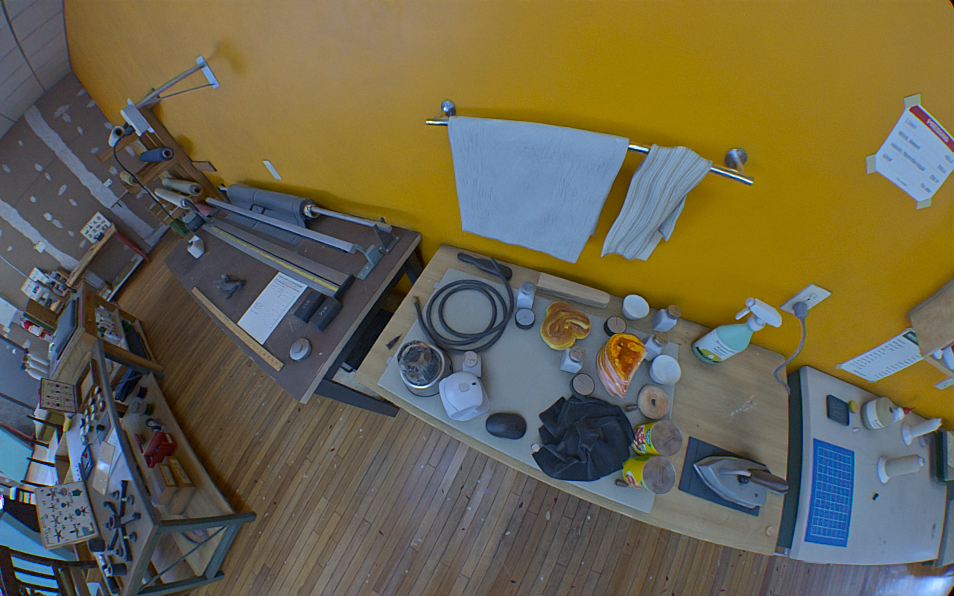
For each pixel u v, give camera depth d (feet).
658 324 2.203
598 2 0.873
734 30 0.662
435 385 2.095
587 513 3.507
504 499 3.819
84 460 2.358
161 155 4.009
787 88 0.687
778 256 1.323
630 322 2.382
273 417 5.020
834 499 1.043
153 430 4.215
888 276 0.784
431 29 1.300
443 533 3.626
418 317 2.604
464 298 2.707
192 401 5.401
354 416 4.882
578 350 1.936
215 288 3.375
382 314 4.498
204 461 4.519
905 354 0.867
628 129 1.320
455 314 2.616
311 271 3.179
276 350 2.624
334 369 2.900
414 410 2.216
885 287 0.835
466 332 2.491
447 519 3.747
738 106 0.901
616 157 1.249
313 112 2.300
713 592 2.313
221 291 3.312
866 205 0.713
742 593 2.119
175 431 4.451
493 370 2.255
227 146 3.712
